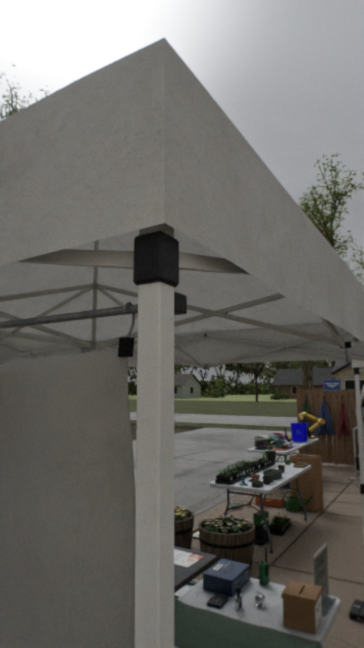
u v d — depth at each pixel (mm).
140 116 514
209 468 10086
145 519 455
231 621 2035
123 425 558
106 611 530
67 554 559
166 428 472
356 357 2587
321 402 10621
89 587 541
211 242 565
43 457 602
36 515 599
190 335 2957
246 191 700
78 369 580
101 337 3683
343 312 1335
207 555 2952
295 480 6683
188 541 4735
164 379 477
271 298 1669
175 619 2057
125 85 536
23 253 604
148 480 459
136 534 459
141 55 528
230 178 645
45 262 620
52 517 577
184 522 4696
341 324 1287
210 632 1942
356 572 4275
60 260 603
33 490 614
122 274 2892
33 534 596
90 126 560
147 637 436
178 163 510
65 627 549
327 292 1170
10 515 672
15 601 630
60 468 576
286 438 9385
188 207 521
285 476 5487
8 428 659
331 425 10296
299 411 10878
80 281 3016
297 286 933
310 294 1022
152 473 458
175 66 528
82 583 545
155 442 461
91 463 560
